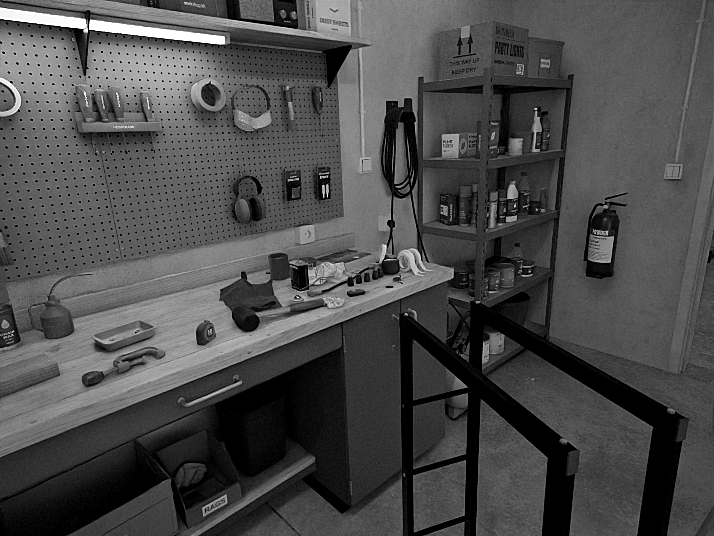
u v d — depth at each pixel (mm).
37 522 1569
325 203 2247
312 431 1913
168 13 1433
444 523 1482
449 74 2473
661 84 2567
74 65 1470
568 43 2854
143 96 1577
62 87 1459
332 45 1971
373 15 2265
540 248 3266
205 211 1842
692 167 2548
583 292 3117
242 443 1783
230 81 1815
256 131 1928
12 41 1364
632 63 2641
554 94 2974
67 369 1236
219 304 1656
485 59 2321
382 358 1785
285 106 1999
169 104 1678
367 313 1679
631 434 2304
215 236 1890
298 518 1874
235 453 1858
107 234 1619
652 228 2745
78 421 1065
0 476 999
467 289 2837
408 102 2380
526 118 3136
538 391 2685
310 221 2205
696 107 2482
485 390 899
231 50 1796
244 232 1976
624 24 2631
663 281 2766
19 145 1415
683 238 2647
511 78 2375
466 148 2593
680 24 2459
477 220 2467
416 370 1952
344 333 1617
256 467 1838
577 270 3113
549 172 3103
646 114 2644
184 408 1254
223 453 1796
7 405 1083
